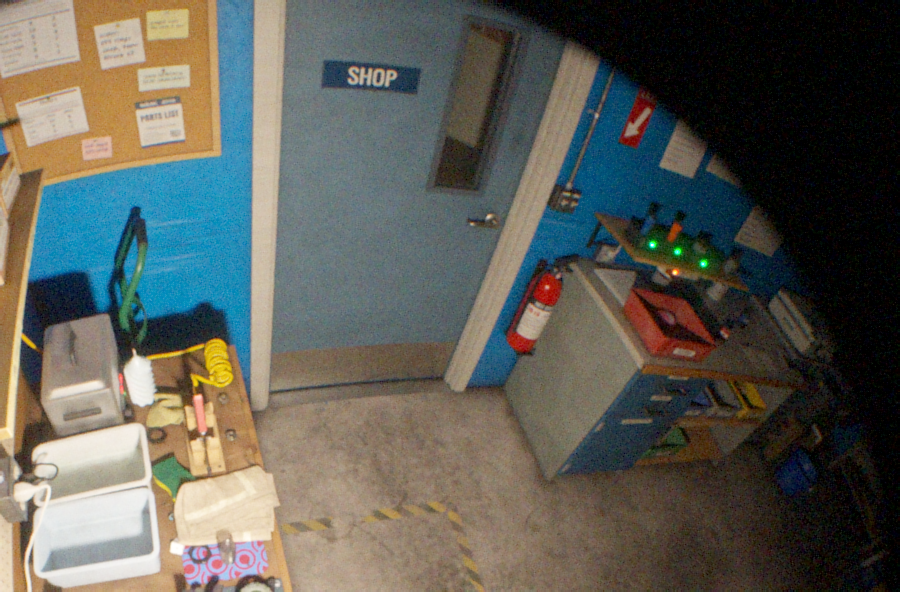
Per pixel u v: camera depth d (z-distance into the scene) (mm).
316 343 2241
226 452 1356
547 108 1113
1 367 635
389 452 2415
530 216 1517
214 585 1239
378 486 2354
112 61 894
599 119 1068
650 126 1035
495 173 1424
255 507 1287
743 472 2473
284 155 1352
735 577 2229
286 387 2496
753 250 1481
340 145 1328
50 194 1268
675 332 1586
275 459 2395
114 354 1276
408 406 2507
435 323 2191
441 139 1297
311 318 2093
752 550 2288
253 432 1377
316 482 2357
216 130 1166
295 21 891
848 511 2403
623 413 1820
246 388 2346
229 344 2069
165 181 1322
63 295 1659
